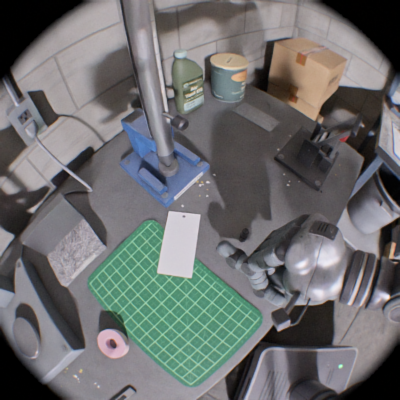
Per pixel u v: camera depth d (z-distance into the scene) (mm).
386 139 603
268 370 778
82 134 566
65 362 320
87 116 538
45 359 299
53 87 380
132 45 238
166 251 485
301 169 567
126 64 511
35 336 308
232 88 660
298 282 260
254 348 996
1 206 425
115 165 604
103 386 332
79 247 468
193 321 417
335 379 689
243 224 515
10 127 337
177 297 441
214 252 487
